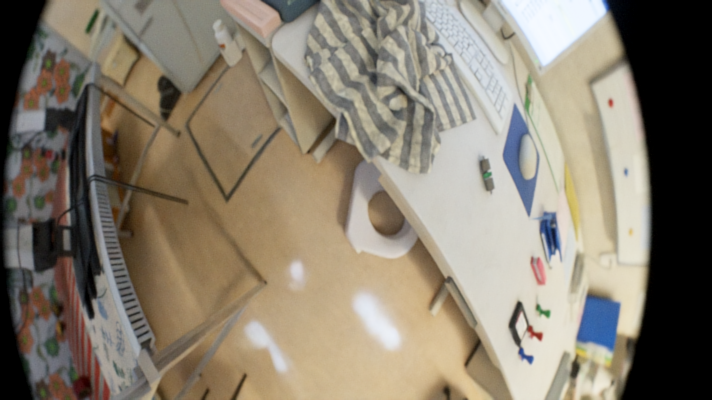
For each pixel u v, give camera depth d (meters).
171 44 0.669
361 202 0.884
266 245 1.011
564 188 0.302
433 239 0.299
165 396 0.930
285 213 1.021
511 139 0.305
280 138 1.046
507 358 0.275
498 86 0.289
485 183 0.294
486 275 0.290
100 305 0.178
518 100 0.317
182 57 0.796
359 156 1.038
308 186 1.029
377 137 0.286
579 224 0.293
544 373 0.261
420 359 0.967
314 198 1.025
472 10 0.318
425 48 0.257
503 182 0.301
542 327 0.275
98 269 0.175
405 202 0.312
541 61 0.197
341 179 1.031
